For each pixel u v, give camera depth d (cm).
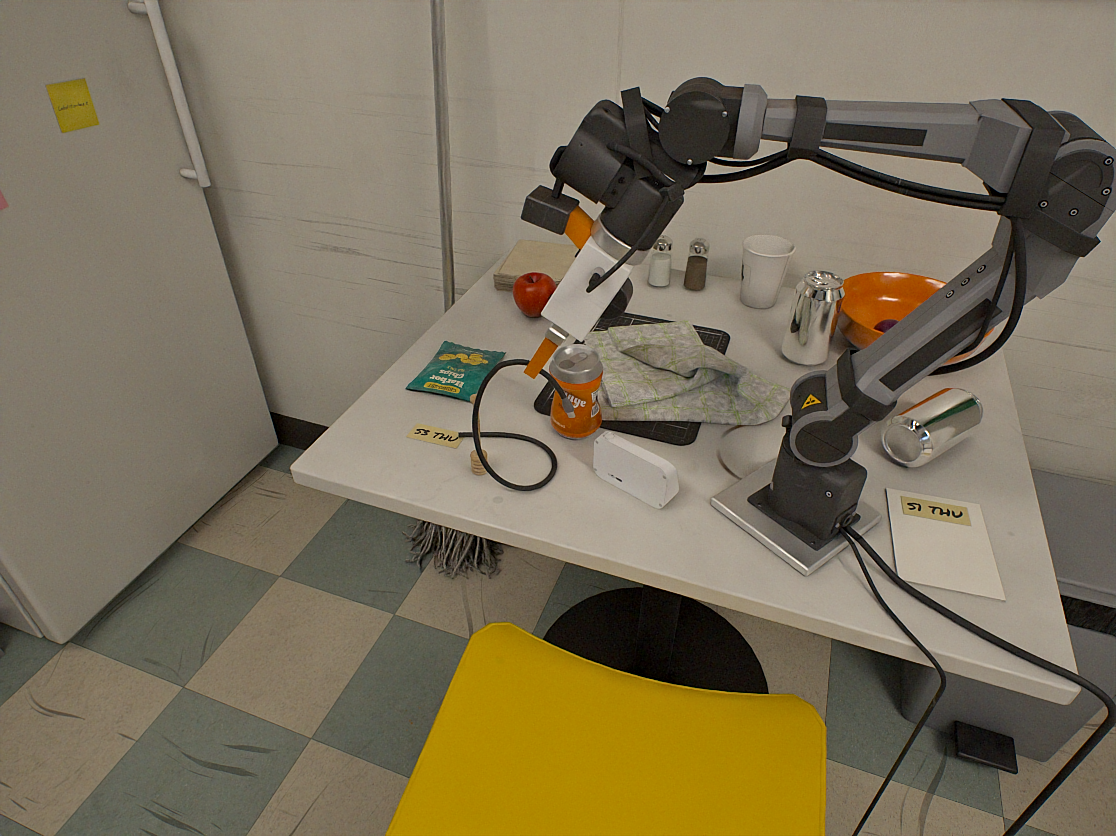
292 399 193.4
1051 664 64.2
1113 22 91.7
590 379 83.7
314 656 149.7
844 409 66.2
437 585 164.8
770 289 114.9
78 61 123.2
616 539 76.8
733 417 93.4
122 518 153.1
